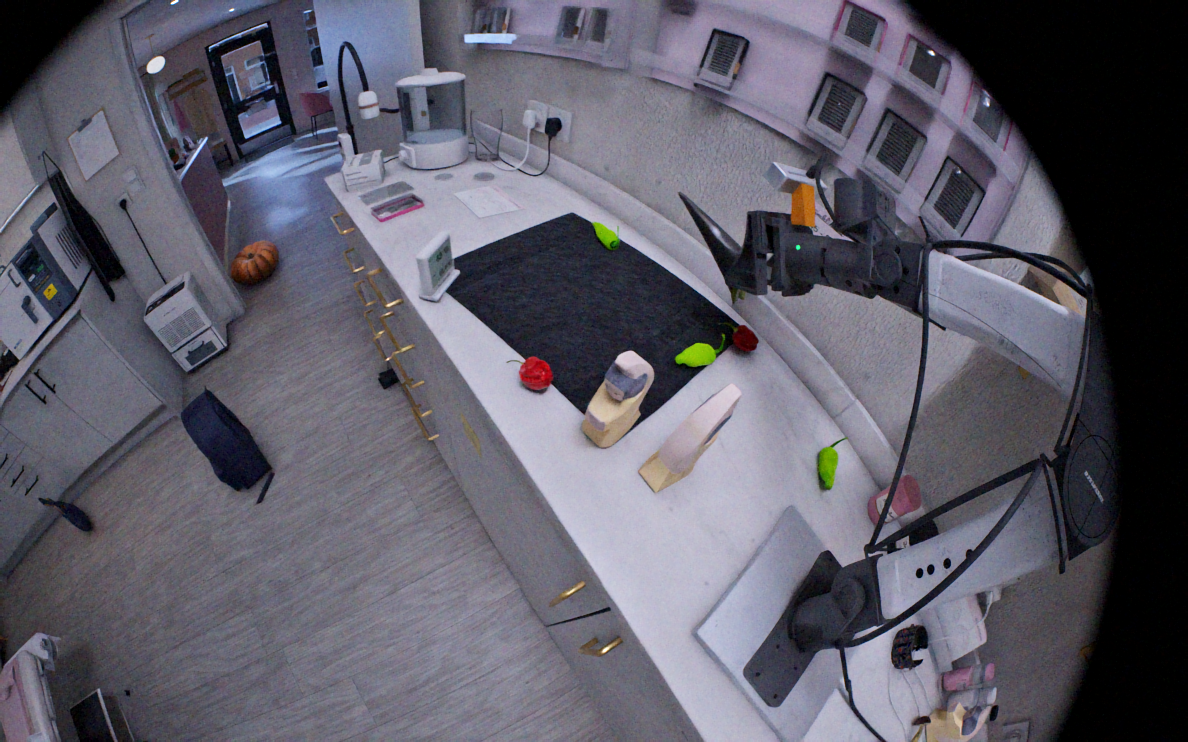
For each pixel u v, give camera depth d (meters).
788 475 0.429
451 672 1.119
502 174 0.770
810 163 0.287
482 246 0.609
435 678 1.109
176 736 0.902
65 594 1.073
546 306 0.538
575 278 0.571
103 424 1.186
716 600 0.366
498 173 0.773
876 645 0.320
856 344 0.384
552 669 1.125
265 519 1.325
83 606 1.069
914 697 0.268
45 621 0.969
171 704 0.962
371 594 1.222
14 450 0.765
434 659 1.136
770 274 0.387
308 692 1.062
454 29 0.605
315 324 1.767
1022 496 0.064
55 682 0.825
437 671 1.119
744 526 0.401
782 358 0.517
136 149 0.682
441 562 1.275
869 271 0.192
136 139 0.640
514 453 0.444
